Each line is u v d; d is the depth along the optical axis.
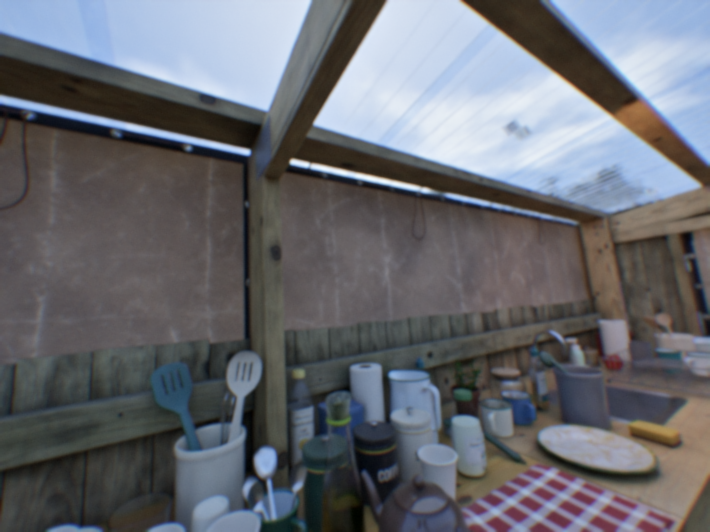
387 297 1.132
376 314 1.091
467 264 1.423
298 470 0.535
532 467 0.689
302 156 0.943
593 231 2.050
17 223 0.630
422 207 1.292
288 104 0.588
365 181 1.160
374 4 0.390
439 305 1.278
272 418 0.668
